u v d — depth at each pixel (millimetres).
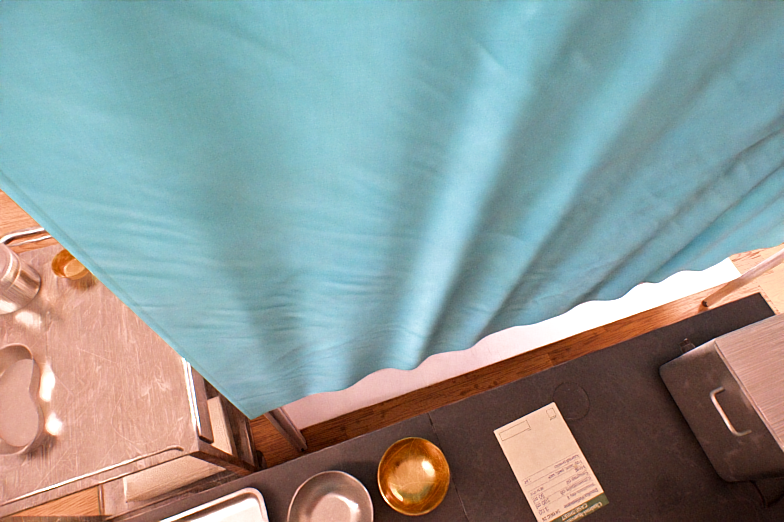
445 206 493
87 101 252
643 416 1005
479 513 894
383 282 604
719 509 933
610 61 389
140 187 316
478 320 894
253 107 304
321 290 566
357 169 390
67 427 910
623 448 971
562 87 389
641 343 1082
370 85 317
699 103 502
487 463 936
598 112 443
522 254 679
